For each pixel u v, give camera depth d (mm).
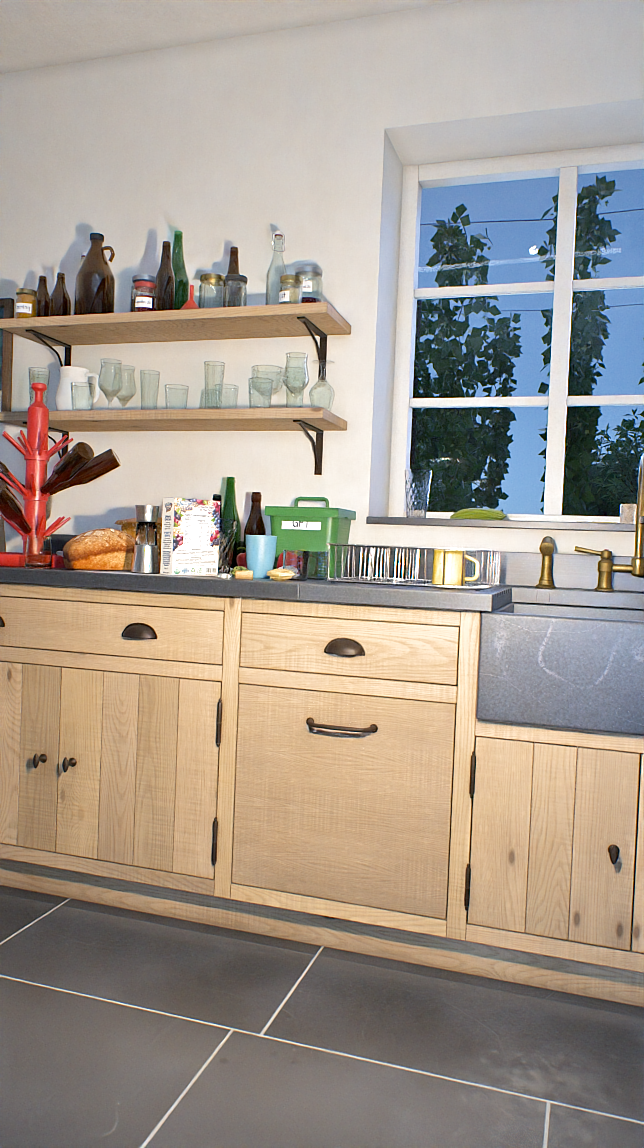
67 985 1872
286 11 2595
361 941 2076
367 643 2009
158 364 2837
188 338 2765
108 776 2228
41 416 2490
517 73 2469
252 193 2726
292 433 2696
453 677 1948
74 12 2642
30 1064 1587
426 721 1968
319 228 2659
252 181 2725
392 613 1989
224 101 2751
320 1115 1477
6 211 3012
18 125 2992
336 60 2635
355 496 2635
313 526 2443
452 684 1949
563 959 1930
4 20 2698
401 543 2593
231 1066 1605
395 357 2856
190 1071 1585
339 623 2029
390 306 2767
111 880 2287
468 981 1961
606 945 1854
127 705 2208
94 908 2269
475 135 2613
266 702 2089
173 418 2545
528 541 2478
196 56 2779
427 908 1974
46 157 2959
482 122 2533
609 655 1817
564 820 1877
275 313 2441
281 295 2489
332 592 1997
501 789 1918
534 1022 1800
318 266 2662
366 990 1903
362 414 2625
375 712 2005
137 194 2852
